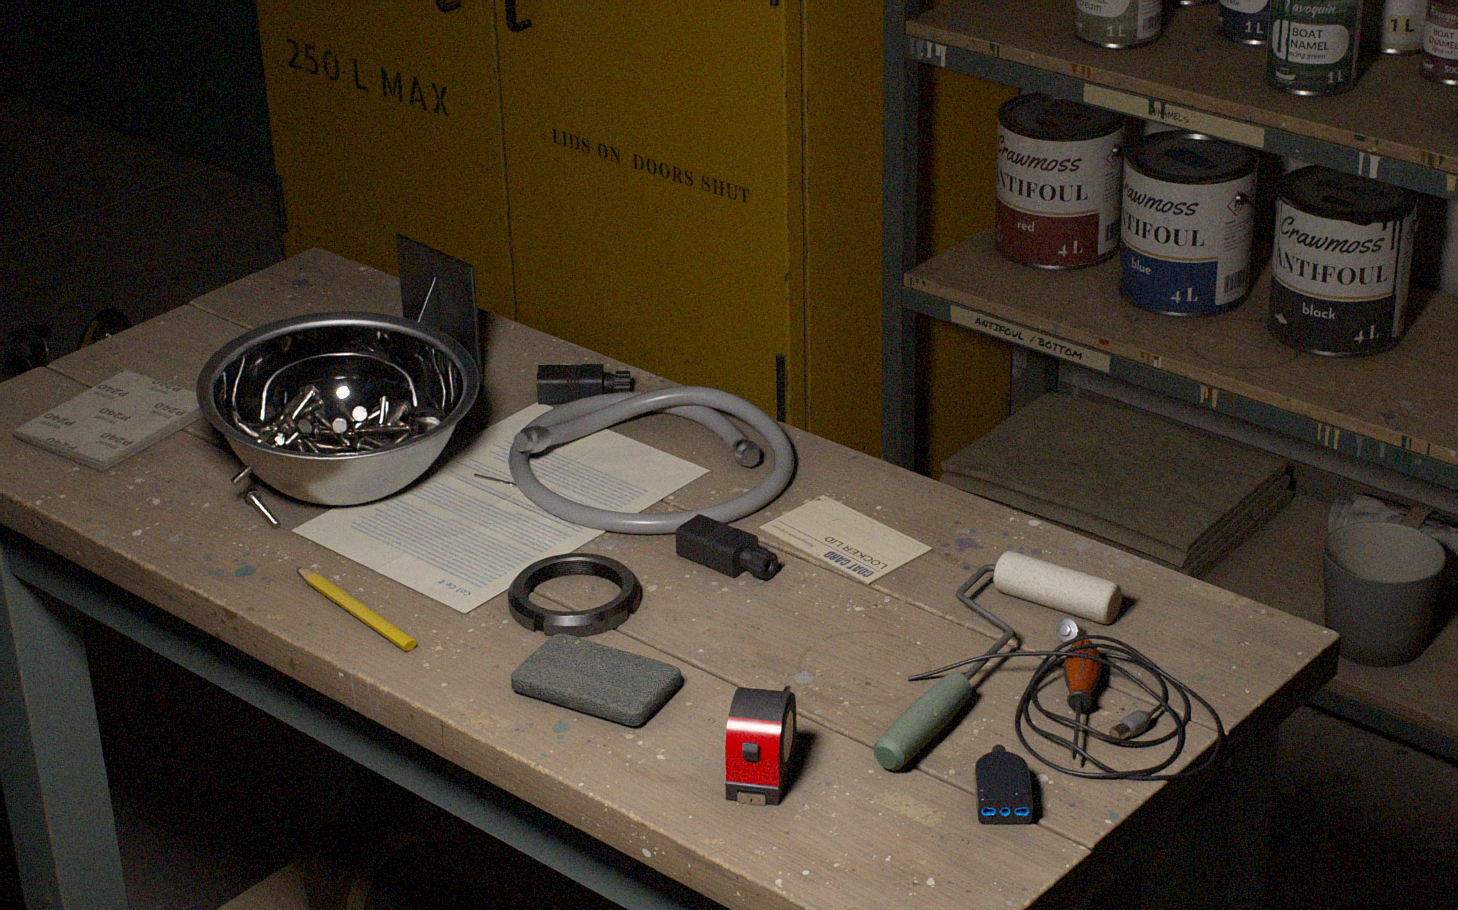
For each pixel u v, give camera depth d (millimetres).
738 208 3512
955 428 3942
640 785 1833
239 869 3230
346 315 2288
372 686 1960
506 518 2169
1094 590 1989
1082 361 3394
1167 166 3368
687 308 3655
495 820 1985
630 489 2207
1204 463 3667
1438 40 3108
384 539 2143
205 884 3205
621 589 2038
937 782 1827
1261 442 3766
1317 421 3183
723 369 3654
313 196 4144
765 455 2257
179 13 5149
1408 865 3182
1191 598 2033
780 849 1764
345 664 1980
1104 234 3543
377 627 2013
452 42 3776
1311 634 1983
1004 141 3513
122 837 3295
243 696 2169
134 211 5100
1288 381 3237
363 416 2237
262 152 5139
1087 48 3269
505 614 2039
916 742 1837
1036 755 1847
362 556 2119
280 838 3285
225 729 3503
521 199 3806
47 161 5345
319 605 2057
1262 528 3652
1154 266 3387
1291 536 3631
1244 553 3593
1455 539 3428
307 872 2746
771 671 1957
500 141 3789
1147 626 1998
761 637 1999
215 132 5220
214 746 3468
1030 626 2002
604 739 1884
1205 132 3130
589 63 3600
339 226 4128
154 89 5296
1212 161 3379
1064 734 1874
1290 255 3270
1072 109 3556
